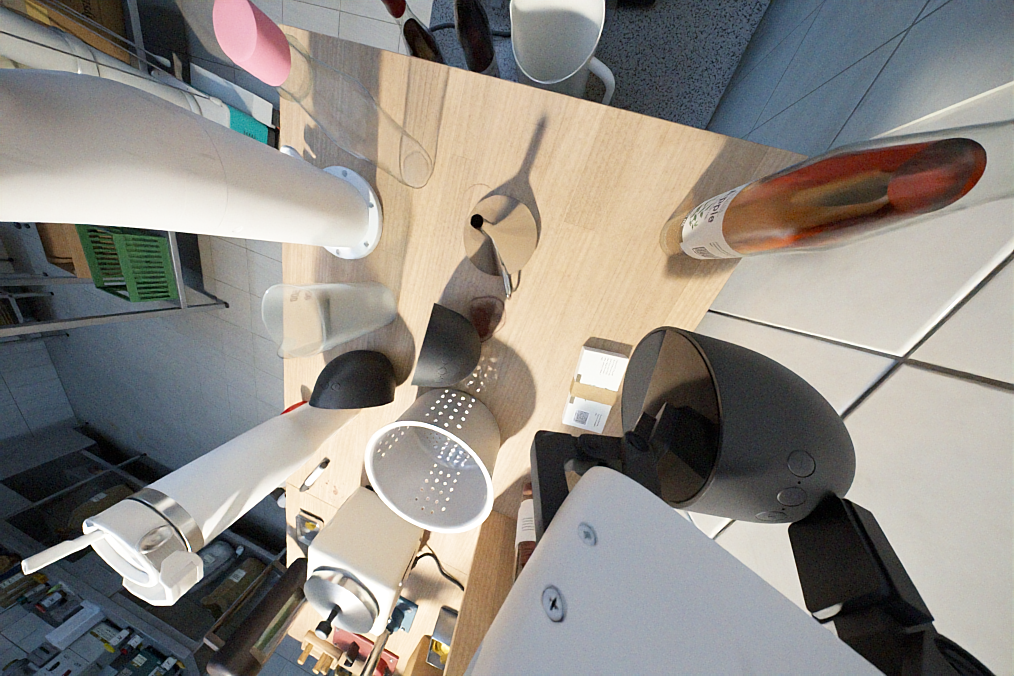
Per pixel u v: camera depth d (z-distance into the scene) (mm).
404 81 261
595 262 271
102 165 124
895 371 132
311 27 1042
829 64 242
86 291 1977
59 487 2406
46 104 117
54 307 2157
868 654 63
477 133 260
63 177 116
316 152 306
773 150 212
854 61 217
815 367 167
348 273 347
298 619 763
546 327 305
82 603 1712
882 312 145
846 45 231
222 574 2323
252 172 182
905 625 61
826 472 87
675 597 50
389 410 409
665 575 53
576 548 57
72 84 125
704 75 388
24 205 112
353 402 290
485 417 336
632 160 237
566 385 322
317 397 286
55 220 127
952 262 127
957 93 145
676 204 239
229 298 1633
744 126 343
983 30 144
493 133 256
